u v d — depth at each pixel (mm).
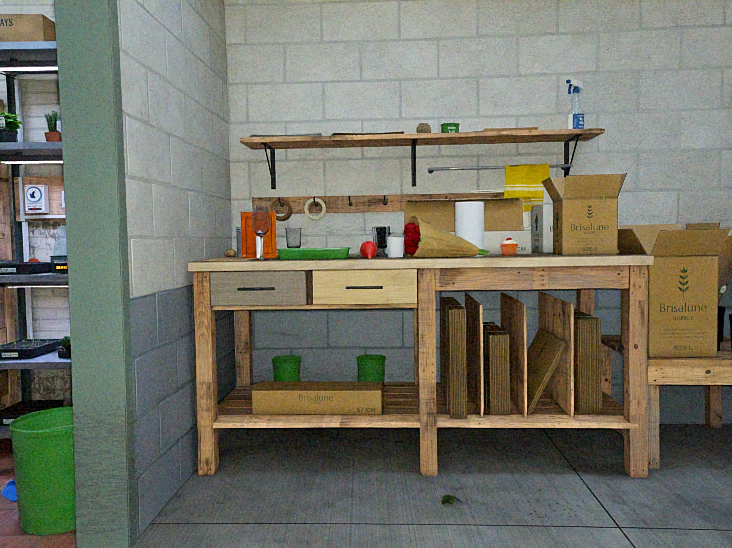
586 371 2734
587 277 2569
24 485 2186
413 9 3284
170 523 2247
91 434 2026
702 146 3248
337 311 3388
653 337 2675
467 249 2603
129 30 2121
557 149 3283
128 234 2079
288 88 3338
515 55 3271
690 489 2482
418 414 2754
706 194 3259
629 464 2603
